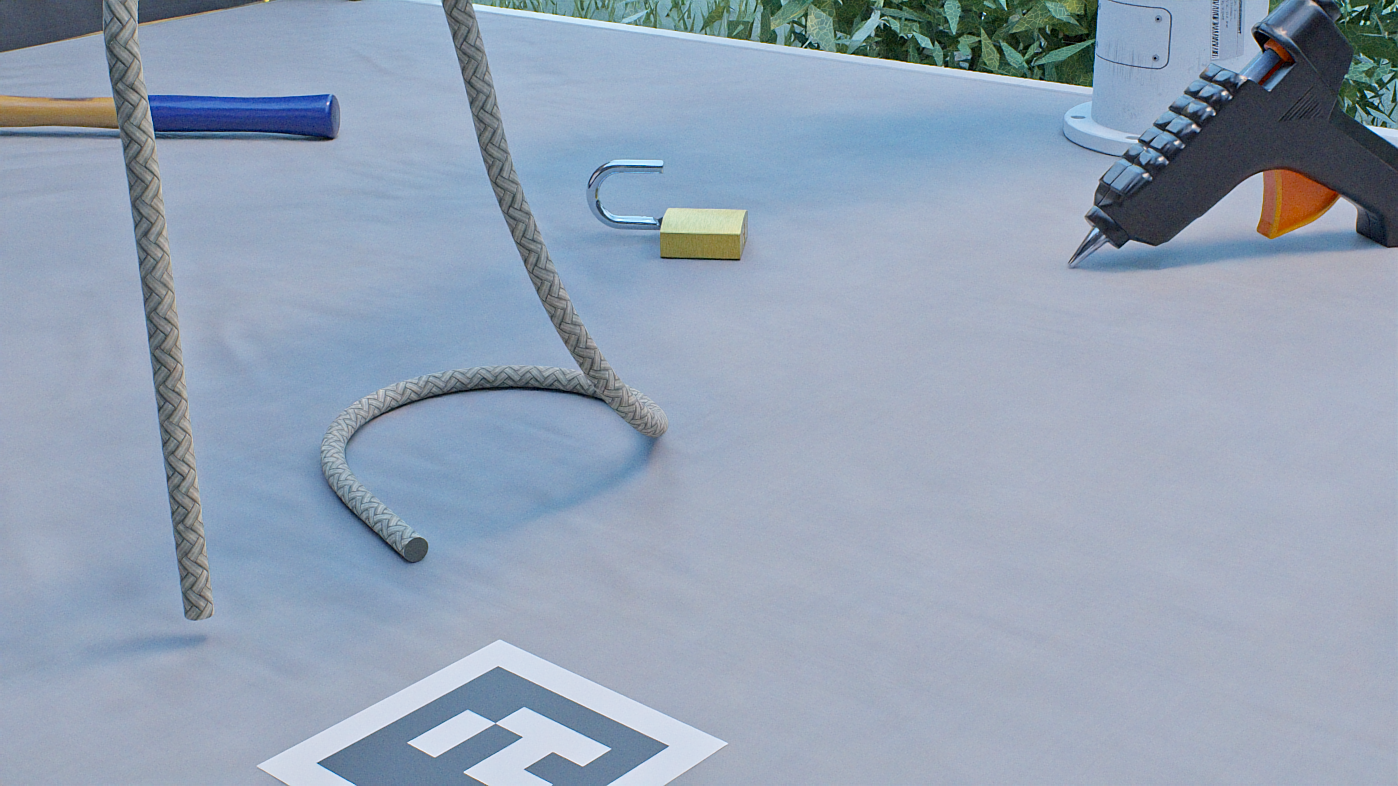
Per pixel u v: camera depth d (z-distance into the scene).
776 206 0.965
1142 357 0.756
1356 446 0.670
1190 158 0.843
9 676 0.527
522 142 1.096
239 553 0.598
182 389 0.515
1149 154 0.847
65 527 0.617
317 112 1.093
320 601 0.567
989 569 0.583
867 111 1.162
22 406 0.717
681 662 0.531
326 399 0.721
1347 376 0.735
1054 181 1.006
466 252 0.896
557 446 0.677
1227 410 0.703
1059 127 1.119
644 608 0.562
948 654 0.534
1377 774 0.475
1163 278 0.850
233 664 0.532
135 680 0.524
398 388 0.709
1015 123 1.129
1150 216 0.849
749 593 0.570
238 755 0.488
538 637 0.546
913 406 0.709
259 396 0.725
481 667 0.529
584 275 0.861
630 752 0.488
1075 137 1.078
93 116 1.107
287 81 1.258
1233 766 0.479
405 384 0.712
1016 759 0.484
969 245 0.900
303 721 0.504
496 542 0.604
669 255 0.883
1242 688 0.515
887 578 0.578
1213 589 0.570
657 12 6.356
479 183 1.012
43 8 1.383
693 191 0.993
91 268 0.878
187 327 0.800
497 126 0.559
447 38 1.393
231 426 0.697
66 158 1.071
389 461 0.665
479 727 0.500
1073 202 0.968
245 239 0.919
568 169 1.038
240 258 0.890
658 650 0.538
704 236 0.877
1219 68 0.850
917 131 1.112
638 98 1.201
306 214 0.959
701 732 0.497
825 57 1.331
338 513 0.625
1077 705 0.508
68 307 0.826
